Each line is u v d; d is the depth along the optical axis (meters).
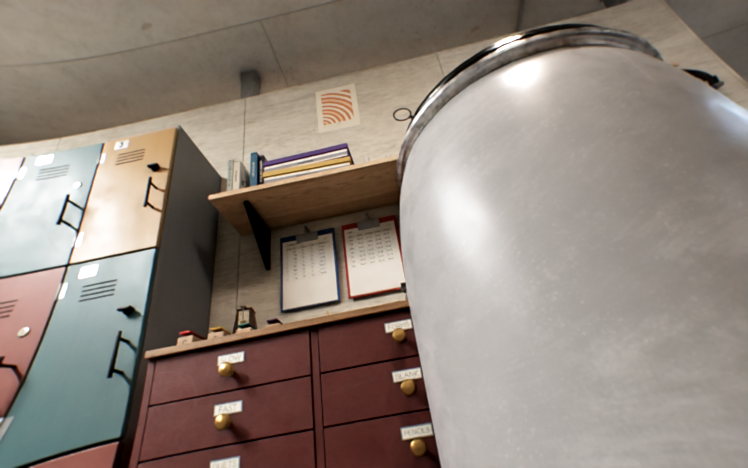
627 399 0.316
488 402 0.393
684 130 0.414
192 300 1.453
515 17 2.275
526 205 0.421
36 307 1.268
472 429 0.407
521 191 0.430
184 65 2.247
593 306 0.352
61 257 1.354
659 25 1.918
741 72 2.909
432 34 2.288
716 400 0.297
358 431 0.845
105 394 1.089
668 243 0.352
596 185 0.396
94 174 1.536
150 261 1.286
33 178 1.570
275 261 1.627
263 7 2.043
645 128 0.418
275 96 2.143
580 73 0.485
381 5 2.113
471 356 0.421
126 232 1.363
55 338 1.201
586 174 0.405
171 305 1.326
